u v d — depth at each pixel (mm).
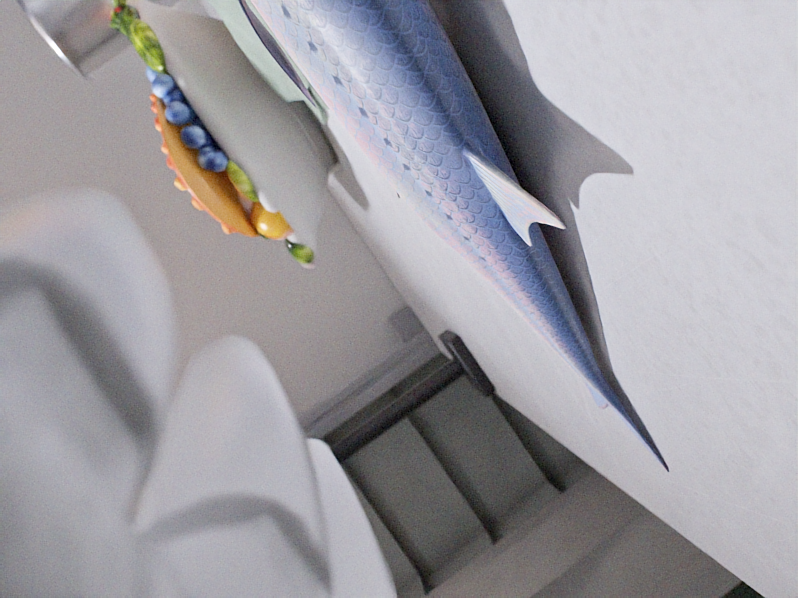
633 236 132
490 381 548
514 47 127
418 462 988
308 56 134
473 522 996
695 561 630
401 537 1000
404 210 386
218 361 57
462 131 132
